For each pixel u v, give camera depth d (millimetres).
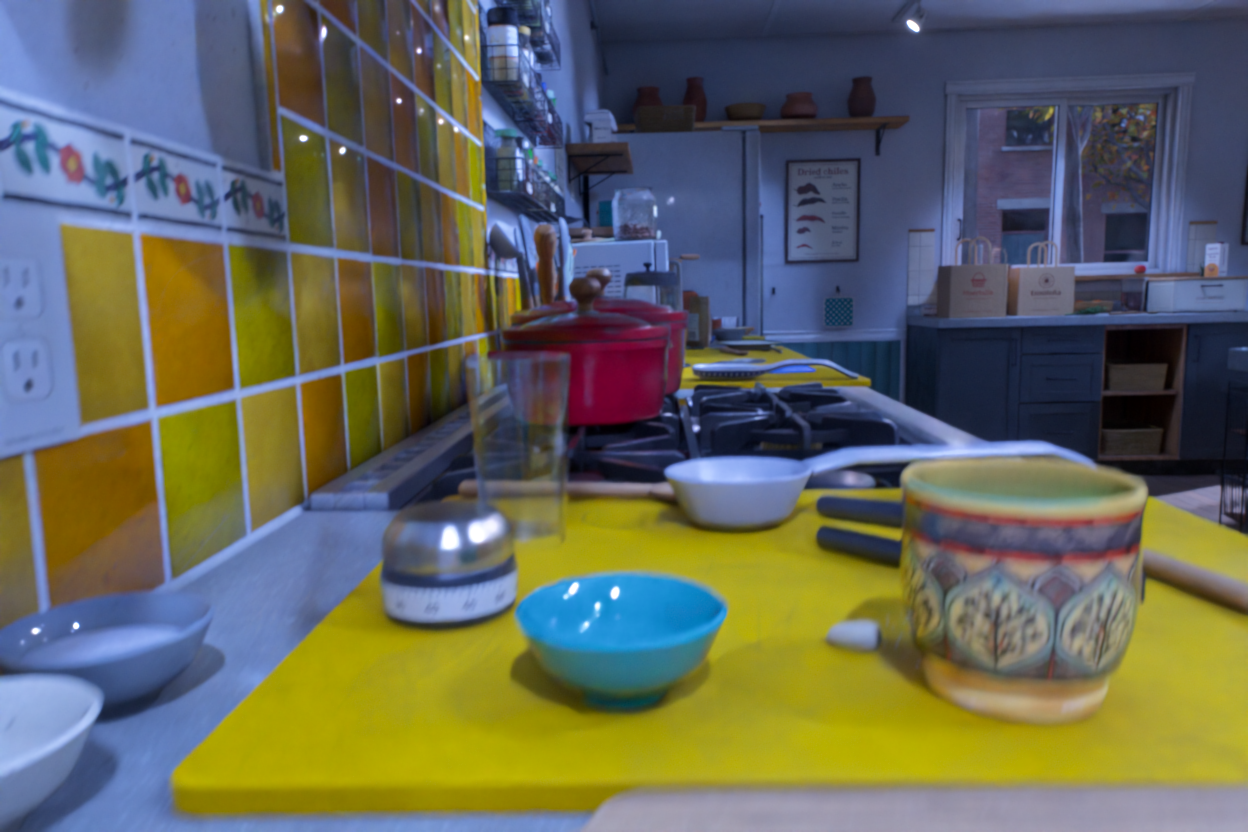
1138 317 5032
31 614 445
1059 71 5484
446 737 344
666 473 631
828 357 5755
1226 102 5477
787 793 290
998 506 328
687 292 3262
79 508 482
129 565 526
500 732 347
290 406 756
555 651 343
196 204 608
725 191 3896
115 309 516
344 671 407
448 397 1320
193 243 603
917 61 5504
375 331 984
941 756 323
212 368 625
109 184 513
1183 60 5453
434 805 314
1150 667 395
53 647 401
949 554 344
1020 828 270
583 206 3967
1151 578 513
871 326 5730
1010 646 334
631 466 857
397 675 401
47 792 302
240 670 443
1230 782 306
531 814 315
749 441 1269
